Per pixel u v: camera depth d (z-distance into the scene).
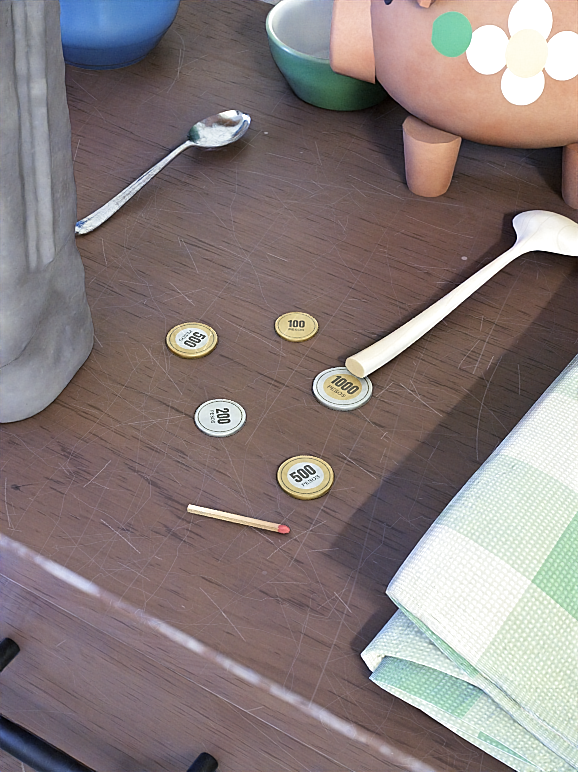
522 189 0.730
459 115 0.675
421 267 0.679
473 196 0.725
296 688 0.496
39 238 0.552
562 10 0.638
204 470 0.575
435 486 0.570
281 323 0.644
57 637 0.600
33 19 0.503
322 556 0.542
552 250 0.674
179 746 0.596
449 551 0.491
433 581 0.482
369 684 0.498
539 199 0.724
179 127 0.770
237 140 0.750
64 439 0.588
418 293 0.664
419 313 0.653
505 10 0.640
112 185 0.728
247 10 0.872
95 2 0.769
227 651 0.508
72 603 0.542
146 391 0.610
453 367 0.625
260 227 0.702
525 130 0.675
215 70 0.817
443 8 0.650
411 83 0.675
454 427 0.596
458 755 0.477
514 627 0.479
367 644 0.511
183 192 0.724
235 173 0.737
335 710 0.489
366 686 0.497
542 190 0.730
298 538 0.548
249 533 0.550
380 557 0.542
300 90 0.777
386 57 0.678
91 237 0.694
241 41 0.843
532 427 0.538
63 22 0.777
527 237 0.674
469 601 0.480
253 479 0.572
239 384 0.615
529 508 0.509
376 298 0.661
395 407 0.605
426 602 0.477
